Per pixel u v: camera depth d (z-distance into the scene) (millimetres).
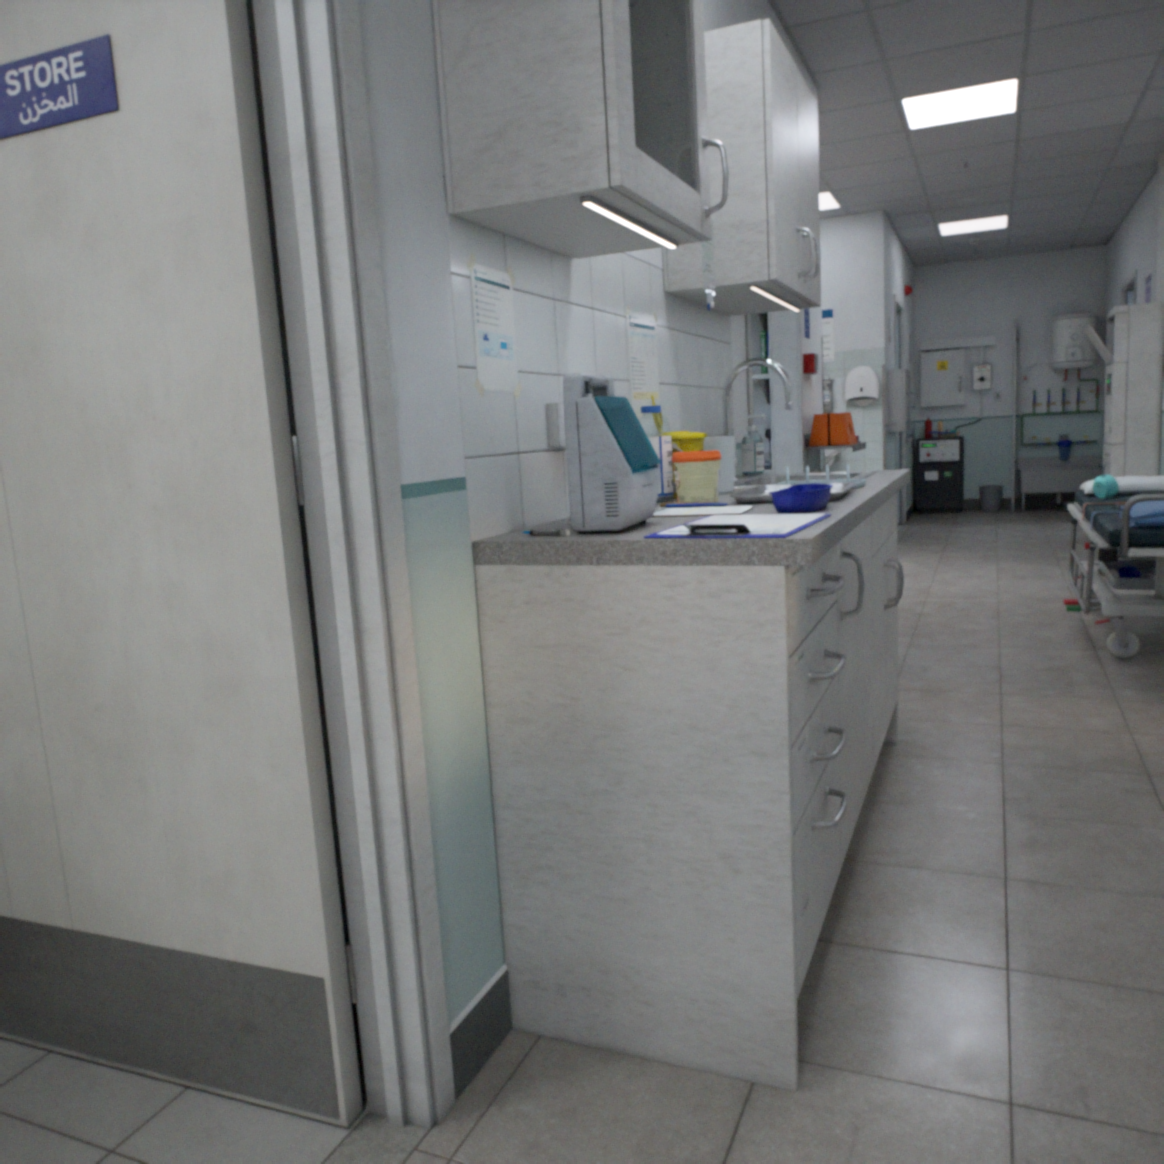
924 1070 1561
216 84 1258
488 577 1592
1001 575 6209
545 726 1597
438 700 1503
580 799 1594
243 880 1484
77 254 1393
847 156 5851
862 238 7515
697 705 1482
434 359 1483
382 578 1362
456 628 1552
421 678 1458
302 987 1476
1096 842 2340
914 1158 1376
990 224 8230
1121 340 6402
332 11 1245
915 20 3882
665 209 1579
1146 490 4855
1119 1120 1424
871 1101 1497
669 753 1515
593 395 1707
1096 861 2242
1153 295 6764
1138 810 2510
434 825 1496
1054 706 3426
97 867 1602
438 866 1508
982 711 3418
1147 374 6376
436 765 1500
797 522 1562
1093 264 9652
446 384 1516
